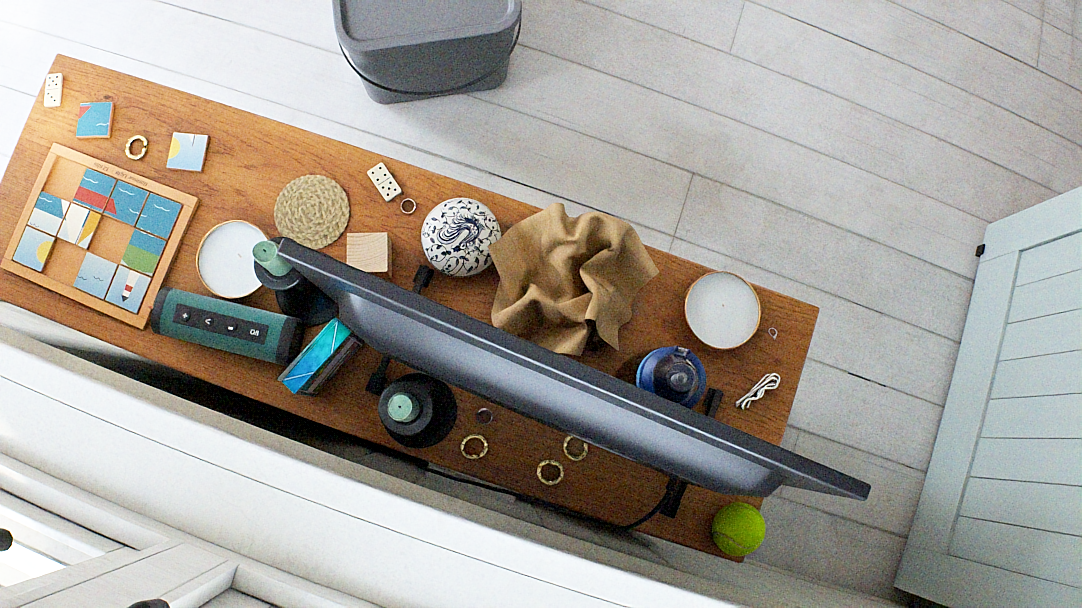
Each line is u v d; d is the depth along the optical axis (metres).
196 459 0.730
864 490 0.712
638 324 1.093
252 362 1.060
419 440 1.053
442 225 1.049
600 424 0.788
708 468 0.788
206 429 0.734
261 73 1.865
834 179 1.911
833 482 0.711
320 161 1.096
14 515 0.639
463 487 1.300
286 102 1.860
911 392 1.862
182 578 0.588
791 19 1.954
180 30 1.868
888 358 1.868
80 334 1.567
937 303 1.891
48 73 1.090
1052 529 1.325
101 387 0.733
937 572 1.634
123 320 1.046
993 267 1.820
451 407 1.061
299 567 0.724
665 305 1.098
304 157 1.095
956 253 1.908
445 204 1.063
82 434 0.726
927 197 1.920
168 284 1.065
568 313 1.019
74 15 1.859
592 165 1.881
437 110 1.877
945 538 1.653
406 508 0.736
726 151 1.903
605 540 1.233
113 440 0.727
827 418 1.844
